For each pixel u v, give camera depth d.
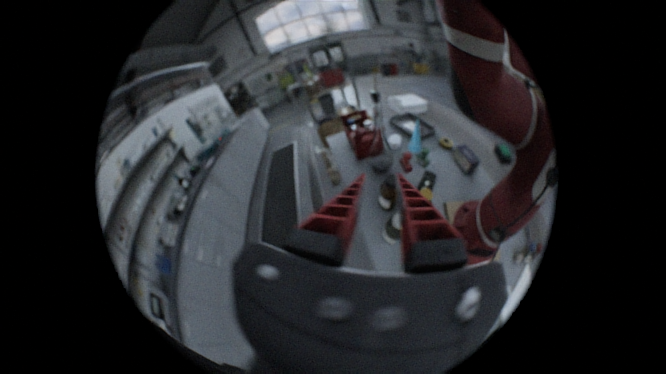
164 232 0.562
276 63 5.153
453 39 0.053
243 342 0.351
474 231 0.164
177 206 0.695
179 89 1.001
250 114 2.466
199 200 0.887
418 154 0.432
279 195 1.768
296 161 2.162
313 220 0.077
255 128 2.569
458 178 0.334
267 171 2.245
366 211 0.395
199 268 0.572
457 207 0.270
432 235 0.053
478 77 0.064
